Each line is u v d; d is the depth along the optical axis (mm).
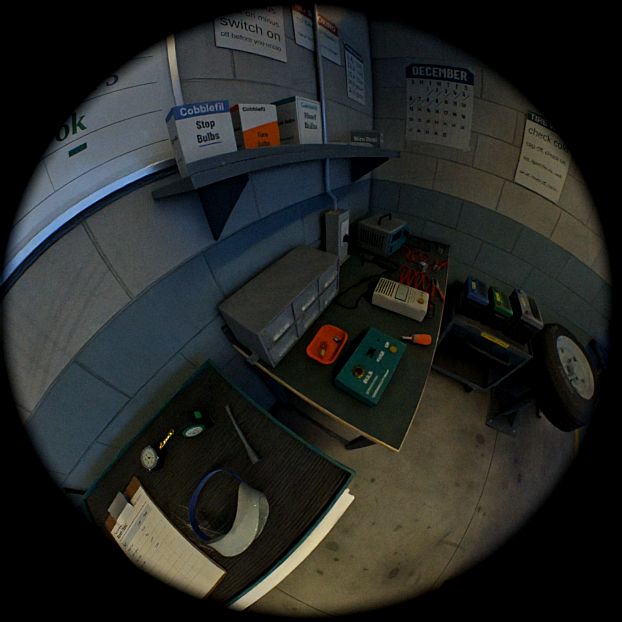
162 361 407
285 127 292
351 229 1015
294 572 439
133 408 349
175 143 170
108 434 278
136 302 308
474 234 821
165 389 435
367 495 786
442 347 1248
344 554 520
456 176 690
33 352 113
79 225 156
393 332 584
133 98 105
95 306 229
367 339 518
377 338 517
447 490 683
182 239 350
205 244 405
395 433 375
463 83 300
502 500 462
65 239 142
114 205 199
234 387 427
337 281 681
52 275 136
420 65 342
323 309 671
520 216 556
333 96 449
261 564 147
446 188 772
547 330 564
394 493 764
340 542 584
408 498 720
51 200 89
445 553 359
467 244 888
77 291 189
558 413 335
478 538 341
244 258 527
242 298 498
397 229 805
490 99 276
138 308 316
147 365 370
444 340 1288
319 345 574
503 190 552
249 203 454
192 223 353
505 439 769
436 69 317
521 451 642
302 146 246
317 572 437
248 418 371
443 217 894
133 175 192
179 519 193
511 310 661
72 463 158
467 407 1043
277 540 188
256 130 243
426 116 555
